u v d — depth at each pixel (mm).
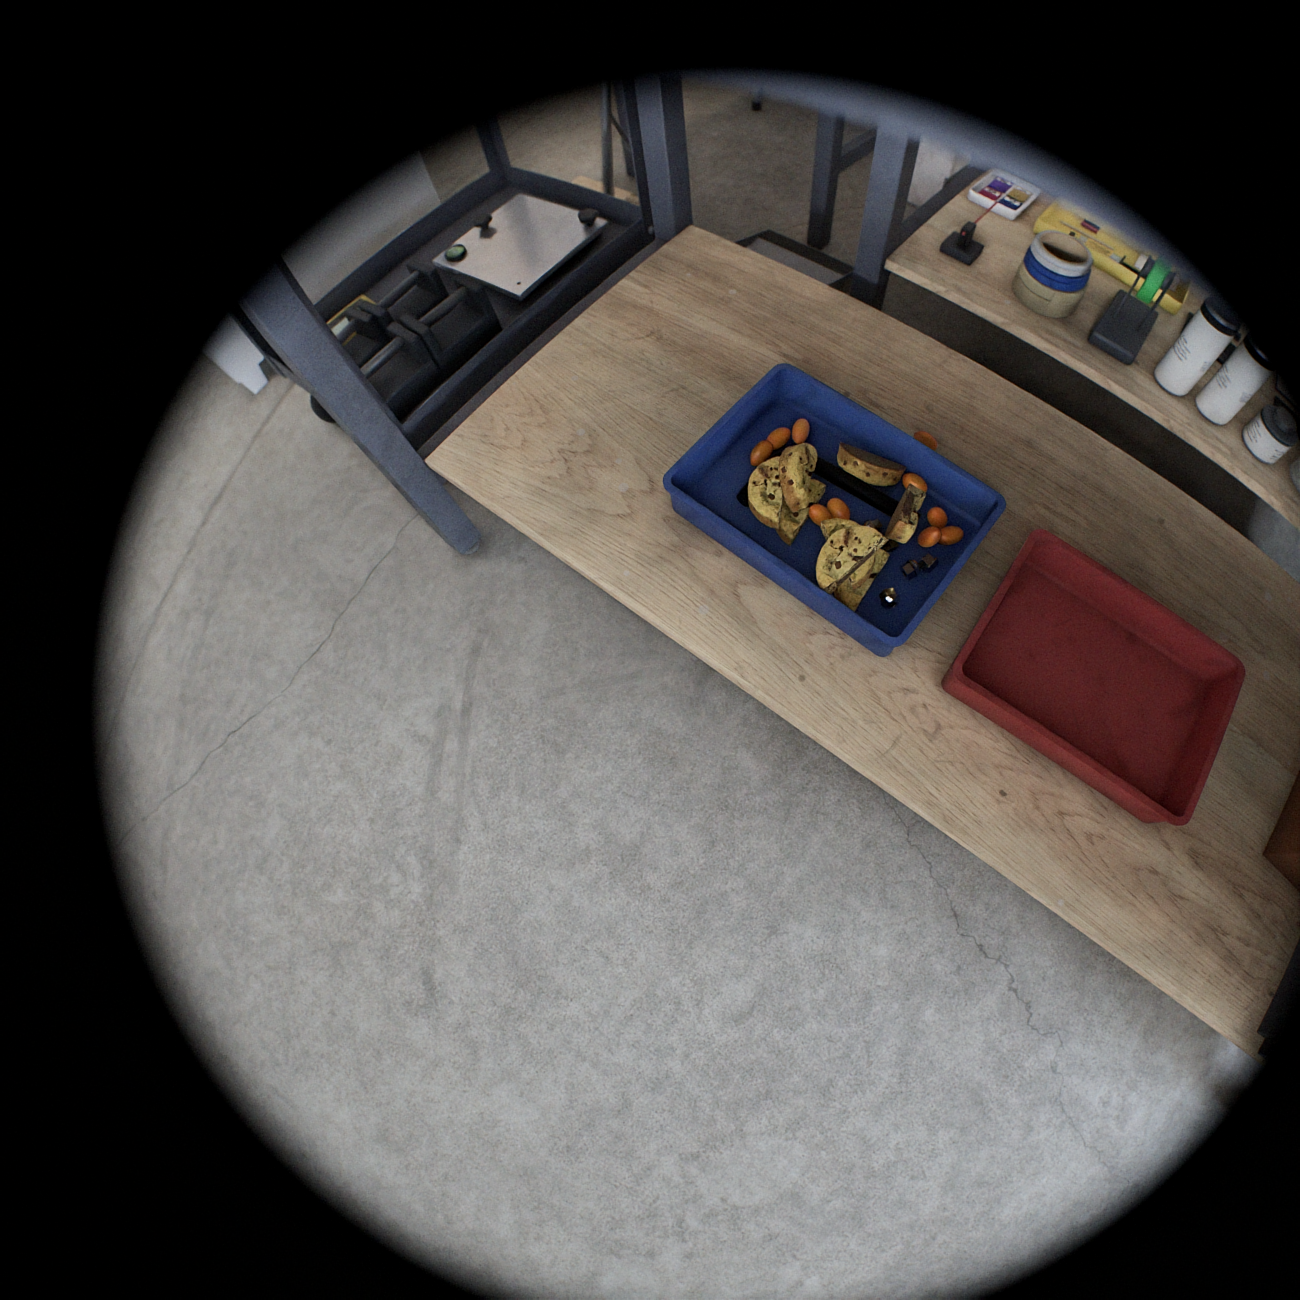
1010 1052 753
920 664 664
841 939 800
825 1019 773
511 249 947
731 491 724
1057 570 670
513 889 826
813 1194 711
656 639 922
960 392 766
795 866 827
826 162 958
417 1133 735
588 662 914
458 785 867
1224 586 685
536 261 934
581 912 816
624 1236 698
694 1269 684
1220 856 597
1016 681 652
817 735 644
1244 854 597
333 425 1059
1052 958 784
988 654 661
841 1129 734
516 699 901
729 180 1230
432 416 852
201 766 882
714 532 686
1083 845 606
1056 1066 745
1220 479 990
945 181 1103
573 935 808
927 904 810
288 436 1059
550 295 886
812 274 1126
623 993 787
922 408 759
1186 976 565
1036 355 1067
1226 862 595
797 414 754
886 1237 691
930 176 1113
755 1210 707
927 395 765
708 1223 703
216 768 880
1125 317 781
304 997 785
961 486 674
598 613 936
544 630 930
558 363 793
